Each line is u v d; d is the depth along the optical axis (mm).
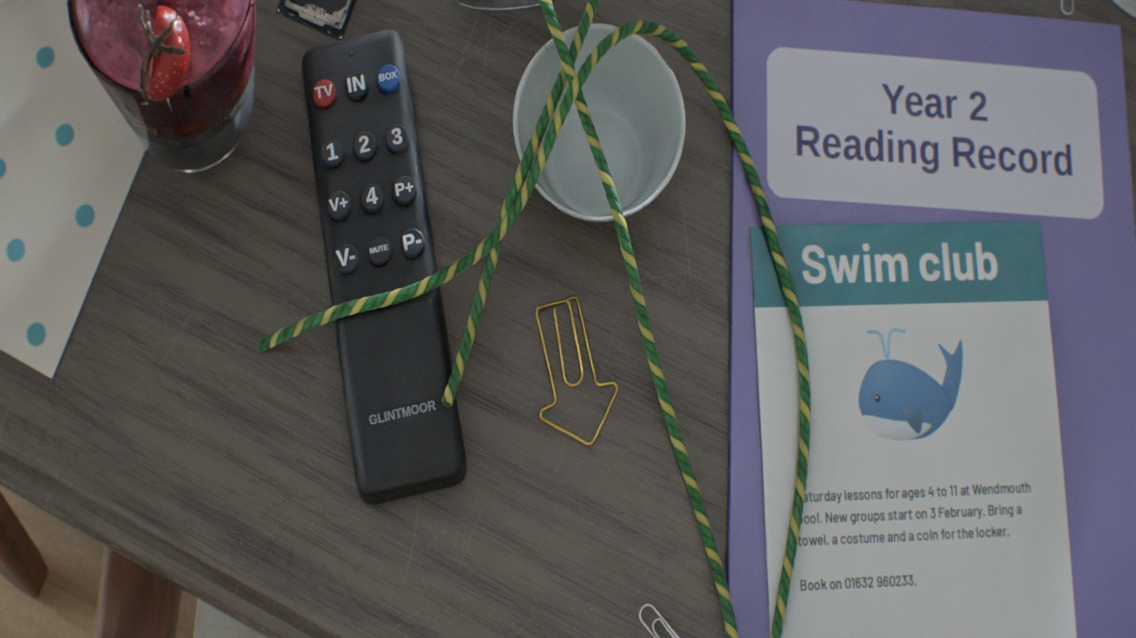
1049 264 882
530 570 843
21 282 877
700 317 878
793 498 844
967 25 918
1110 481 852
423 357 846
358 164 872
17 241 883
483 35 918
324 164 870
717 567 836
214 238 886
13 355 866
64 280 877
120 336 872
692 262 885
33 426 858
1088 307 876
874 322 868
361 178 870
